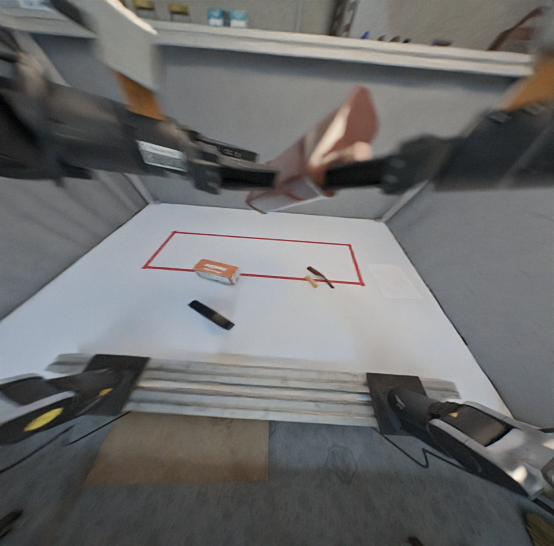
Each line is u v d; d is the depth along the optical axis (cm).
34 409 18.0
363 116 15.4
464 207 49.7
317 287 54.2
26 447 76.6
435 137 9.6
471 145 9.4
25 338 38.9
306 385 33.0
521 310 35.7
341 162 14.5
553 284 32.4
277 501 70.8
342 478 76.0
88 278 51.2
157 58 8.4
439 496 74.2
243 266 58.5
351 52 36.3
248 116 49.7
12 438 17.5
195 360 38.0
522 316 35.4
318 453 80.8
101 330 41.2
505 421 19.8
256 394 33.5
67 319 42.5
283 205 24.8
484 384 38.2
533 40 6.4
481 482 77.7
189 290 50.5
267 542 64.3
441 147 8.5
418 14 55.1
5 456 74.5
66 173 13.1
